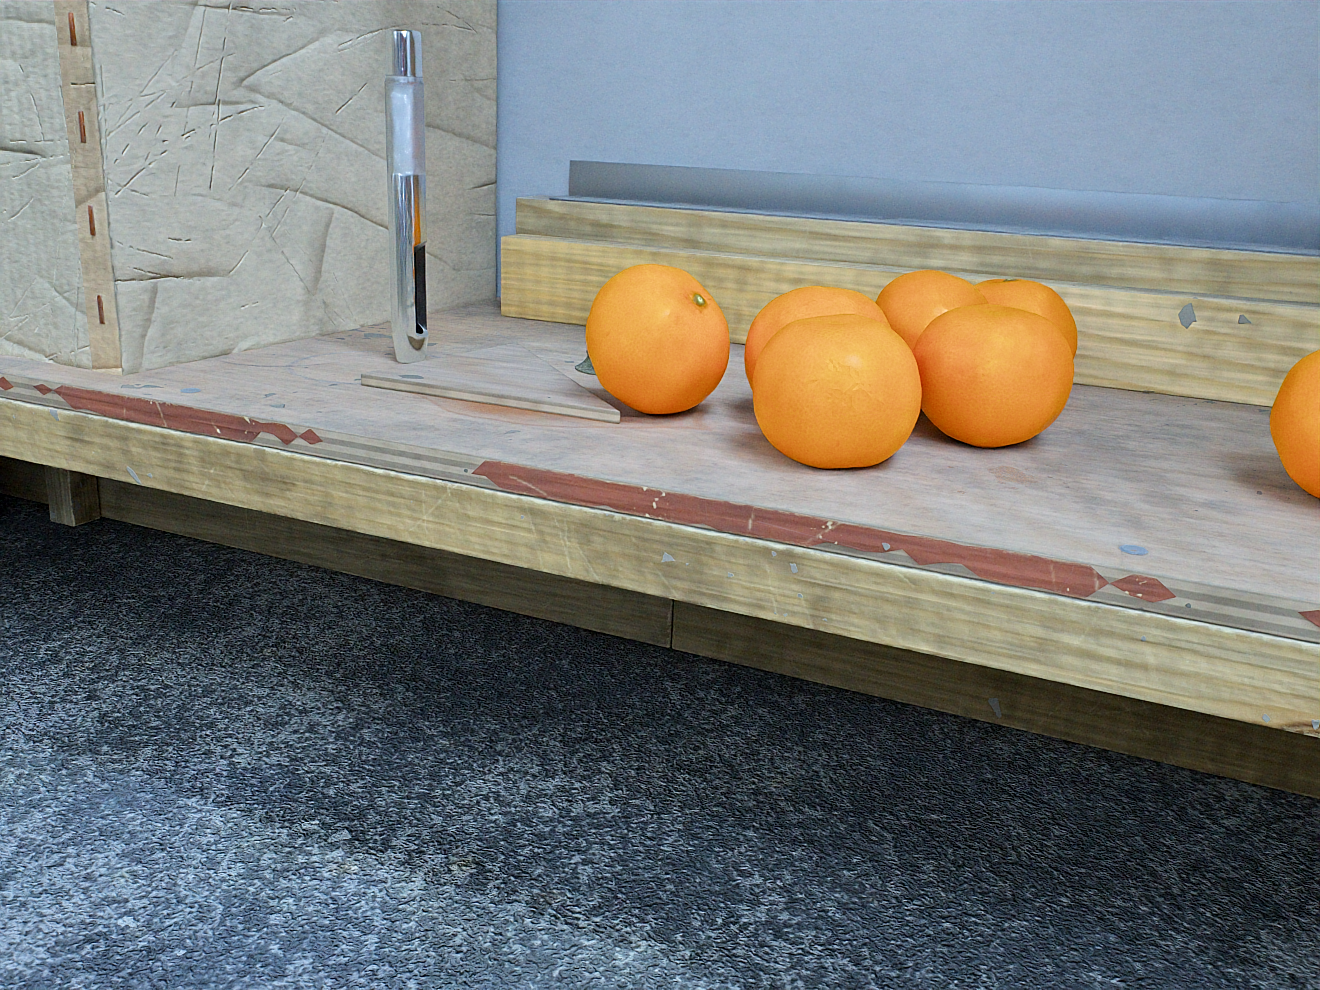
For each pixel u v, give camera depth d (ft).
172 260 1.795
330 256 2.090
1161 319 1.871
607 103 2.389
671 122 2.343
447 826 1.928
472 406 1.649
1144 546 1.205
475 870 1.820
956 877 1.849
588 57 2.382
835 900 1.783
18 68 1.685
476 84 2.369
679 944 1.676
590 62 2.383
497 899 1.756
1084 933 1.732
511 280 2.337
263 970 1.595
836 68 2.185
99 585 2.809
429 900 1.747
